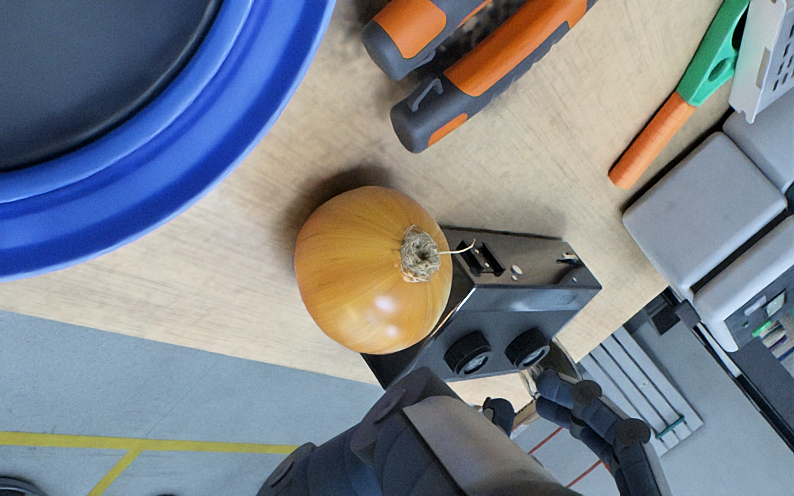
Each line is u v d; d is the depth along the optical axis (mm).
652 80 421
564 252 503
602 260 597
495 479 79
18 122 229
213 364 2133
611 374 3842
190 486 2688
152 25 227
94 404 1969
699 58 421
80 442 2072
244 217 326
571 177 460
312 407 2724
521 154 408
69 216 248
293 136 303
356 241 314
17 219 241
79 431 2030
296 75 234
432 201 396
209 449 2537
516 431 3763
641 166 467
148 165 253
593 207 511
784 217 490
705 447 3783
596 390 415
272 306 392
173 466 2493
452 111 300
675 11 380
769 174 492
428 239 325
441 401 109
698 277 509
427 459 90
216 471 2708
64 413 1928
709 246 504
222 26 235
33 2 201
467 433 92
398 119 299
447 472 83
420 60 266
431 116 297
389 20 254
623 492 414
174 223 305
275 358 437
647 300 751
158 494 2598
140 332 349
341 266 315
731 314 506
